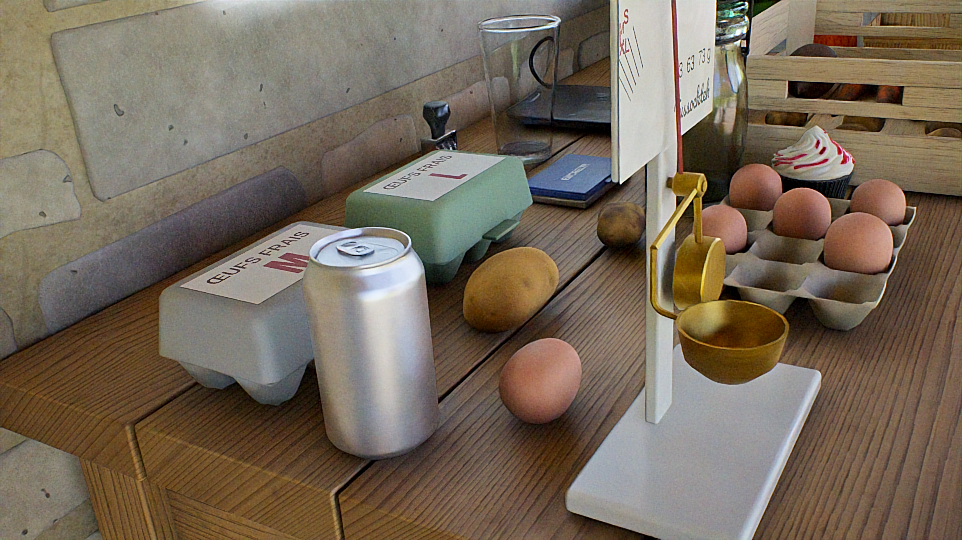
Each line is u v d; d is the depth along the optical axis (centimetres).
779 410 50.5
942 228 75.8
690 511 43.3
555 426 53.3
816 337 60.6
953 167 80.4
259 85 85.0
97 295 73.2
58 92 68.3
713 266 46.5
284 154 90.3
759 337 41.4
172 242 78.9
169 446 55.4
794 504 45.5
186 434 55.3
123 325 69.8
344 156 97.6
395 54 102.5
